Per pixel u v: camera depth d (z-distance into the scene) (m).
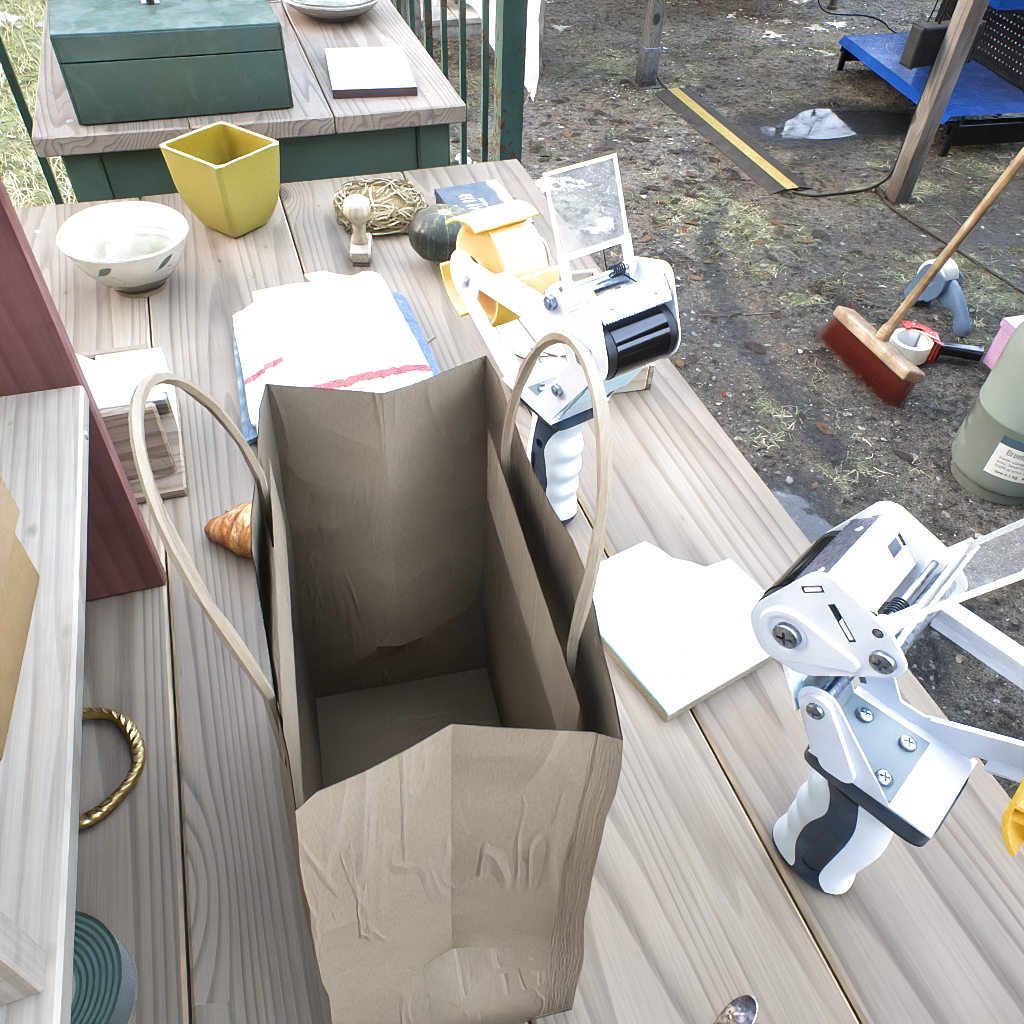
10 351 0.443
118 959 0.407
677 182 3.026
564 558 0.321
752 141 3.288
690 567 0.608
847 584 0.331
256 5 1.007
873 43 3.691
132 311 0.827
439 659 0.532
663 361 0.800
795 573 0.354
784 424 2.101
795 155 3.219
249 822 0.477
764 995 0.426
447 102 1.067
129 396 0.618
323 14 1.229
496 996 0.388
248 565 0.608
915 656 1.624
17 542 0.352
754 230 2.800
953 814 0.495
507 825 0.297
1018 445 1.796
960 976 0.436
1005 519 1.892
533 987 0.394
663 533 0.643
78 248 0.826
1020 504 1.922
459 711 0.526
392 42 1.212
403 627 0.473
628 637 0.563
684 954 0.437
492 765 0.270
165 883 0.454
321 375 0.692
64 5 0.974
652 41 3.541
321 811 0.247
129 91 0.964
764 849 0.478
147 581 0.585
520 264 0.555
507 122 1.811
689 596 0.590
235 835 0.472
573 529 0.643
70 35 0.913
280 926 0.440
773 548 0.636
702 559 0.626
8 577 0.339
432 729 0.517
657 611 0.579
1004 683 1.589
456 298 0.605
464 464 0.424
